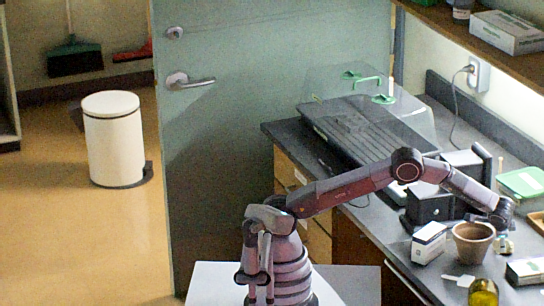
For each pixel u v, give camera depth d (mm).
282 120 4015
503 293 3002
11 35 6082
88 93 6395
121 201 5283
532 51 3339
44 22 6118
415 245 3120
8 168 5611
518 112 3688
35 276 4713
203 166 4316
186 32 4041
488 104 3852
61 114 6183
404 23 4291
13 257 4852
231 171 4373
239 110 4265
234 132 4300
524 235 3269
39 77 6248
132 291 4598
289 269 3019
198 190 4355
